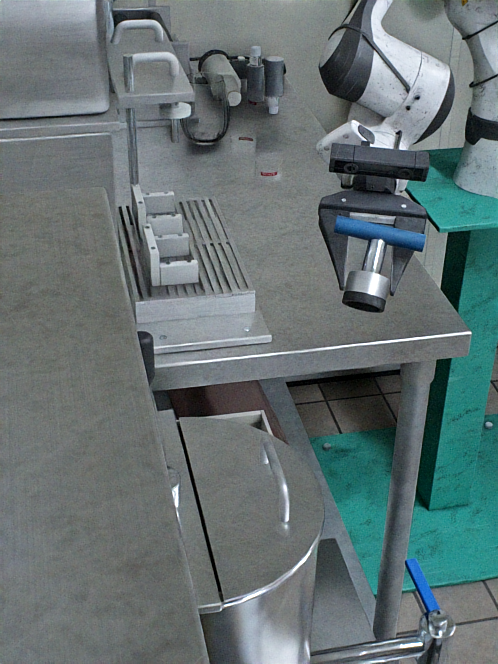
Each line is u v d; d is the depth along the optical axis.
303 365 1.319
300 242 1.557
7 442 0.324
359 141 1.302
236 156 1.834
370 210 1.295
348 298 1.206
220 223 1.516
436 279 2.816
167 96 1.189
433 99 1.310
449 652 1.226
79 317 0.388
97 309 0.393
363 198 1.304
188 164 1.800
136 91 1.191
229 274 1.379
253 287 1.440
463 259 1.998
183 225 1.500
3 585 0.273
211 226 1.571
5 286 0.407
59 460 0.317
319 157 1.836
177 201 1.569
